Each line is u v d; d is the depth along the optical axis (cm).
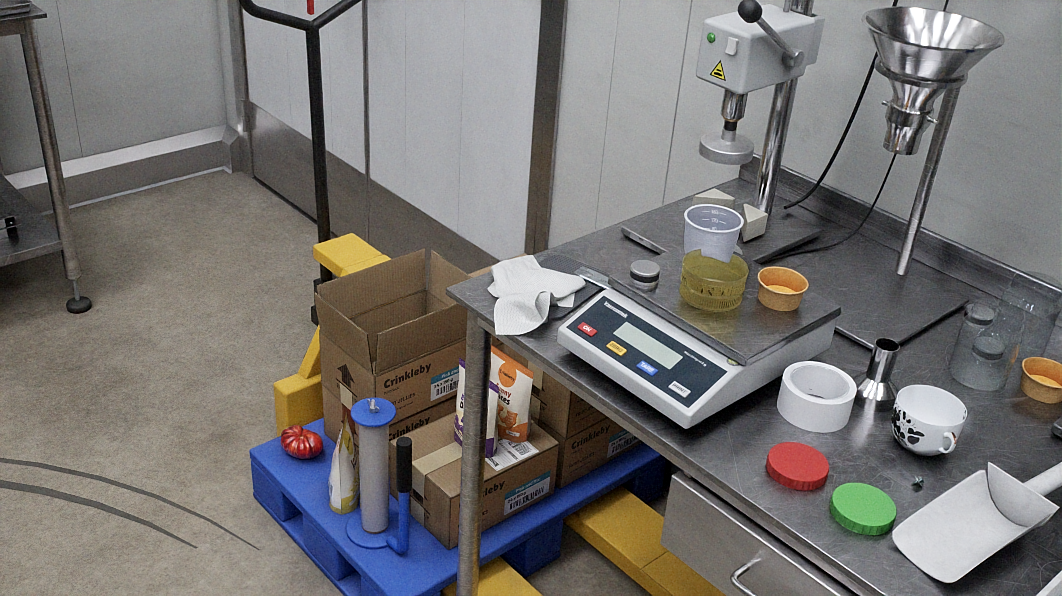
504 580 229.2
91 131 373.7
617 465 253.4
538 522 235.6
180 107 392.1
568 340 156.8
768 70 172.5
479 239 304.5
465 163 298.3
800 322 153.4
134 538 244.3
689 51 225.1
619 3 236.1
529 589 227.5
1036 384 155.6
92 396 287.0
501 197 290.5
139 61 374.2
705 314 153.6
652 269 159.6
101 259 347.0
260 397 291.1
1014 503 133.1
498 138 283.5
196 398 289.0
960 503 133.4
